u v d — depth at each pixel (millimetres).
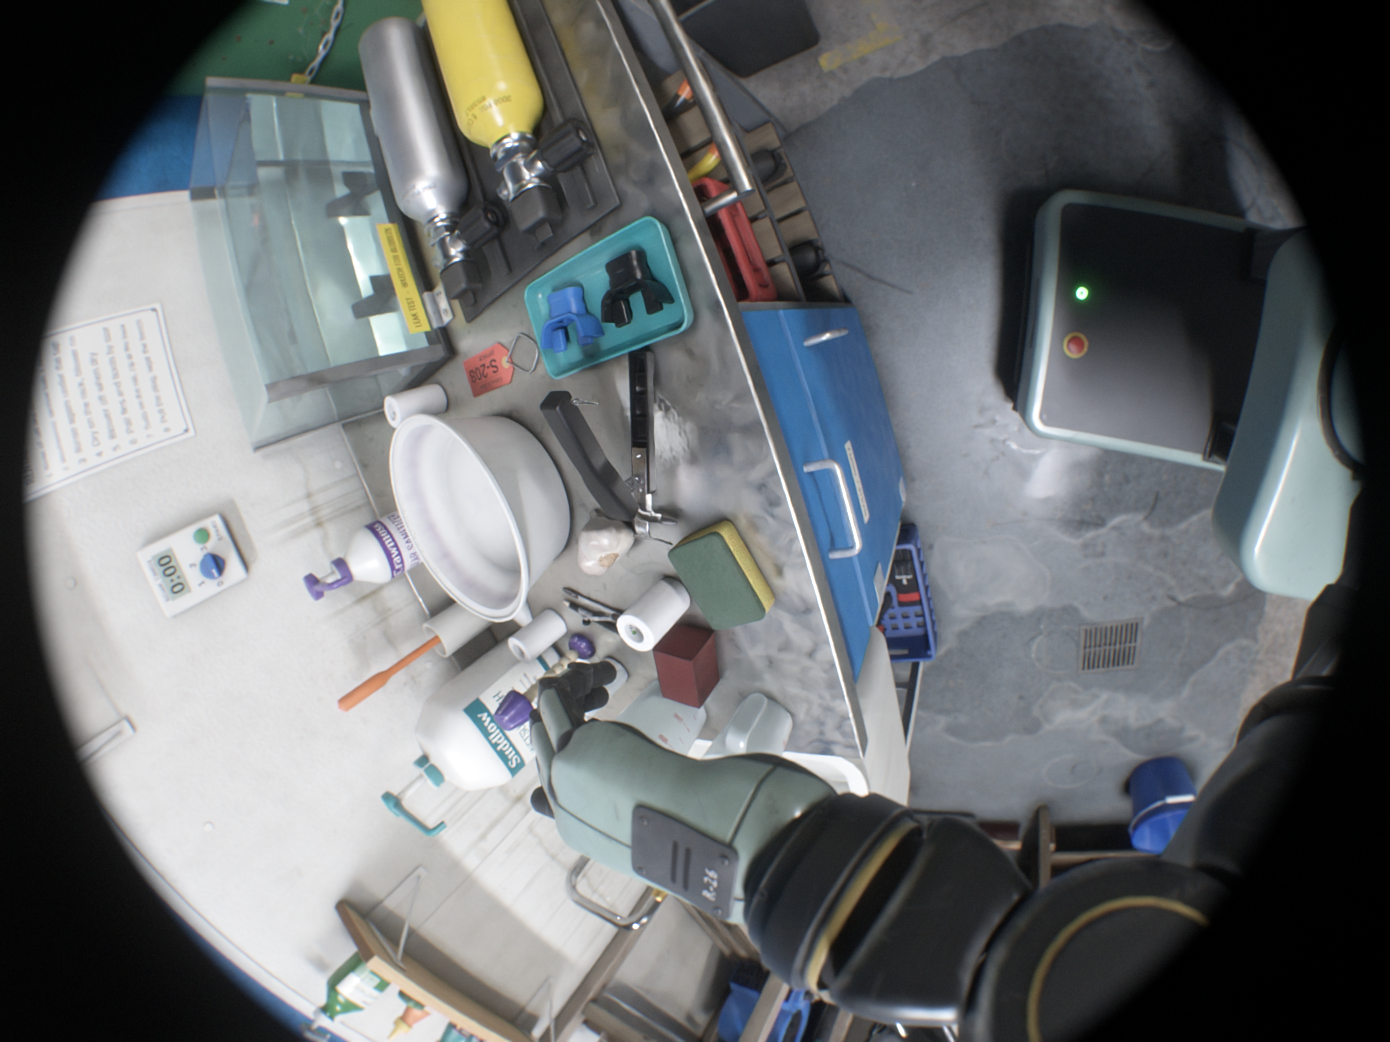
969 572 1187
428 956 500
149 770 298
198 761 354
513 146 311
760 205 649
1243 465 264
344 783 507
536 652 580
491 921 612
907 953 69
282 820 418
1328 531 197
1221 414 549
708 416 390
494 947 595
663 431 418
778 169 863
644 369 397
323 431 587
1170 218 491
